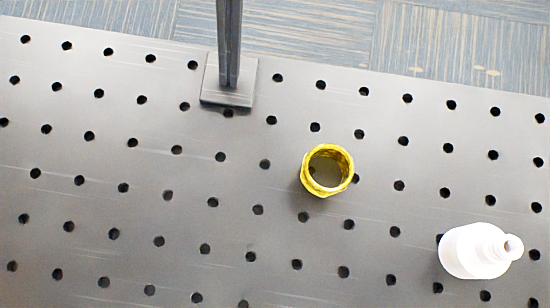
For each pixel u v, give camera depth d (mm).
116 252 497
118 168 514
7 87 533
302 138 520
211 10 1451
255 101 529
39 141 520
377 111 526
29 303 487
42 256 496
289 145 519
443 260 487
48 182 511
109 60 539
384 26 1440
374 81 533
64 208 506
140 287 490
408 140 520
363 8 1451
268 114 526
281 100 529
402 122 524
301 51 1424
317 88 544
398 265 494
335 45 1428
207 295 488
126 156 517
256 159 516
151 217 504
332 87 532
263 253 496
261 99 529
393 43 1429
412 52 1423
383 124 523
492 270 448
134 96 530
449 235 484
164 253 497
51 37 544
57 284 491
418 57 1420
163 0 1458
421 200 507
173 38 1433
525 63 1415
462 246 455
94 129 523
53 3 1457
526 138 520
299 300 487
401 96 530
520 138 520
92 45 542
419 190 509
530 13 1447
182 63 538
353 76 534
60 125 524
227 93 518
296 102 528
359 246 498
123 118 525
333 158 513
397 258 495
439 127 522
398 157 516
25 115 526
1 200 508
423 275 492
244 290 489
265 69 536
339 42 1430
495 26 1439
